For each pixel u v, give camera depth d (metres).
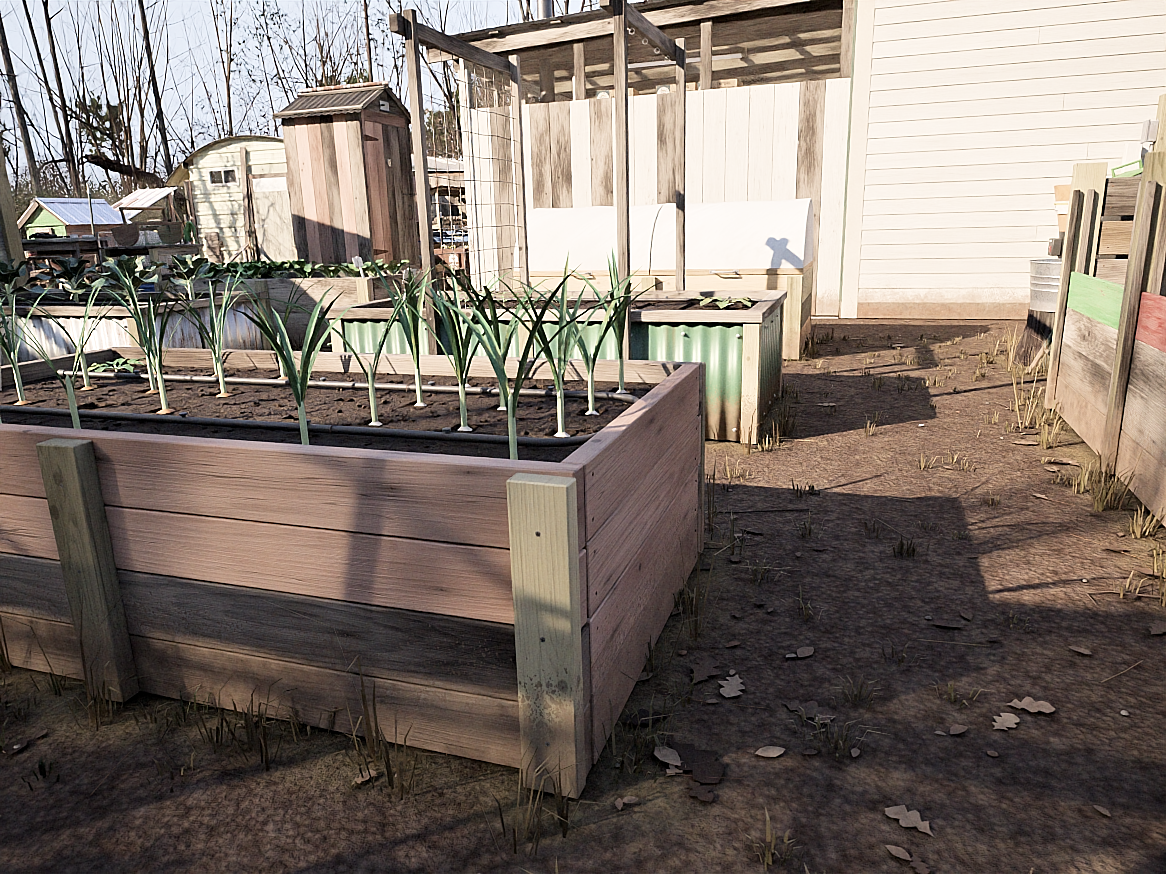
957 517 2.298
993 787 1.217
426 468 1.192
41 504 1.486
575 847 1.127
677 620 1.758
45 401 1.975
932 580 1.910
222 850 1.140
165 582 1.432
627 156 2.929
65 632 1.557
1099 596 1.807
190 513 1.371
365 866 1.105
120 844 1.157
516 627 1.166
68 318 4.084
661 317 3.064
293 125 8.271
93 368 2.320
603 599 1.286
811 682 1.505
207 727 1.427
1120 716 1.378
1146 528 2.146
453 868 1.097
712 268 4.965
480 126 7.448
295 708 1.407
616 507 1.316
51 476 1.402
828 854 1.099
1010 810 1.169
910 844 1.113
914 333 5.839
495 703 1.263
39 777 1.308
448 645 1.263
